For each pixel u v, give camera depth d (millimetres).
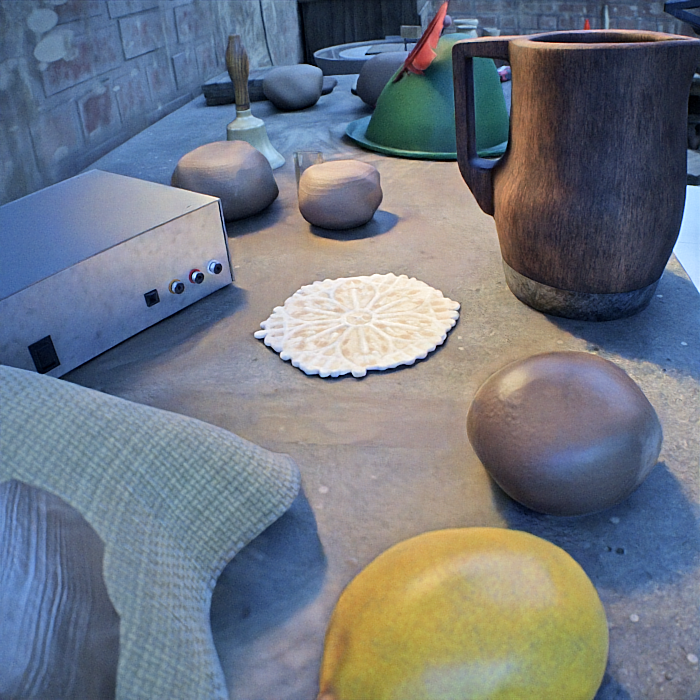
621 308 391
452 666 147
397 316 418
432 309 421
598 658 163
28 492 178
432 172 672
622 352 370
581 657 157
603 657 166
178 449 235
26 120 735
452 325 406
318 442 327
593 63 311
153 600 183
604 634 168
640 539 255
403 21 2009
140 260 412
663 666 204
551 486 242
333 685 162
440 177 656
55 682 136
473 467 303
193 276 446
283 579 258
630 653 211
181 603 197
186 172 565
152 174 764
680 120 333
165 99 1127
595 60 310
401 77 734
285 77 955
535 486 244
